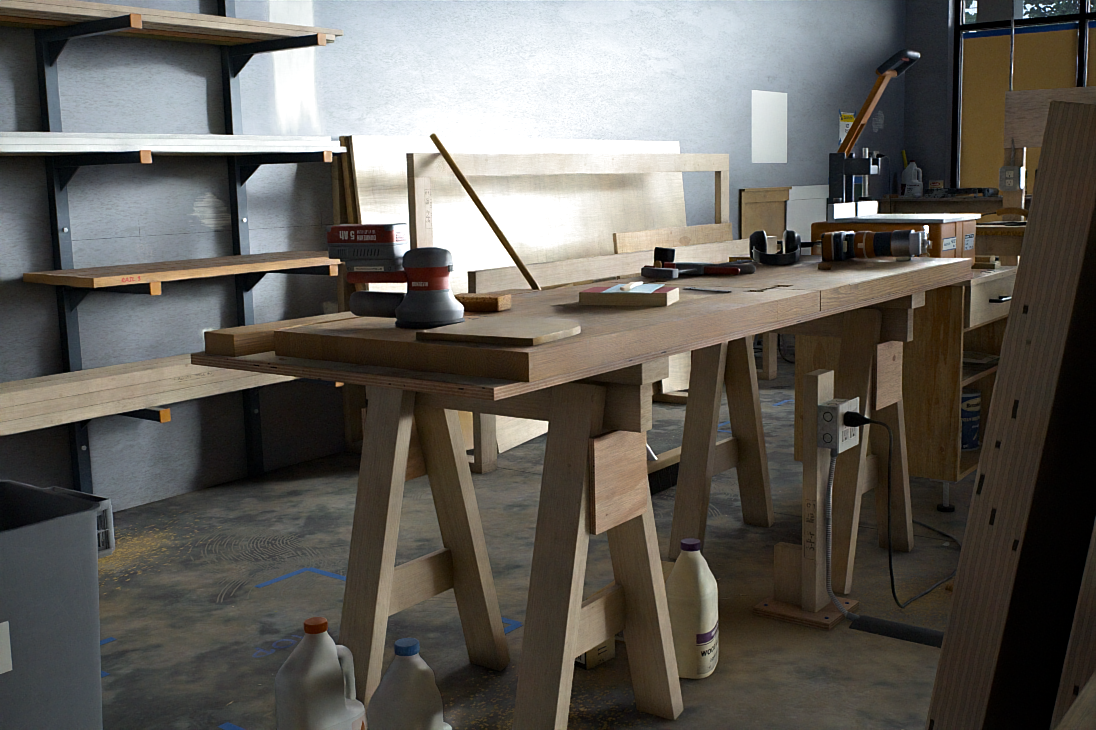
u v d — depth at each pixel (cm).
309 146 400.7
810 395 278.1
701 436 329.8
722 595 303.8
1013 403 36.5
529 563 333.1
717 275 293.2
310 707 210.1
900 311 303.2
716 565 327.3
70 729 166.1
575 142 569.5
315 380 411.1
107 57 382.5
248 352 206.5
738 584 311.7
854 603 290.8
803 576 285.7
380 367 188.9
